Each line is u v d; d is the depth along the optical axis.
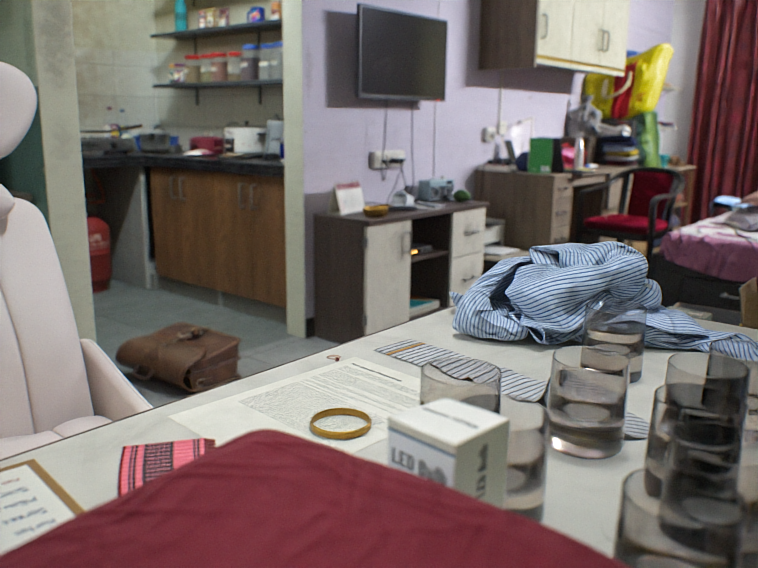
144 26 4.727
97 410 1.329
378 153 3.651
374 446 0.730
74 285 2.080
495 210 4.383
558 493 0.641
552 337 1.063
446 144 4.165
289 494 0.469
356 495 0.457
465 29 4.129
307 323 3.474
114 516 0.440
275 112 4.163
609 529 0.584
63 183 2.004
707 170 6.671
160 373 2.755
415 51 3.600
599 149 5.332
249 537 0.430
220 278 3.963
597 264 1.092
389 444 0.523
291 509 0.454
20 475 0.647
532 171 4.229
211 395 0.856
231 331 3.585
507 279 1.154
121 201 4.441
